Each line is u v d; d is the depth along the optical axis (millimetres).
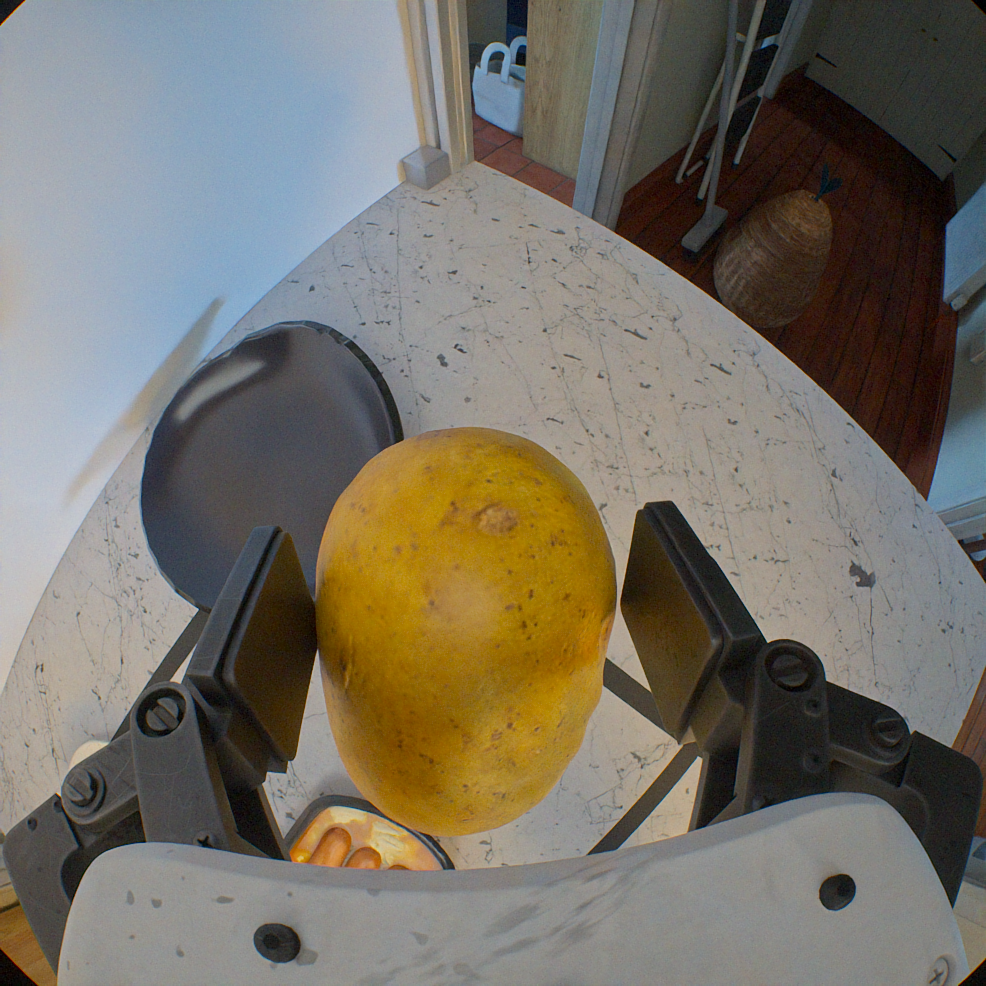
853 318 1296
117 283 267
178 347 373
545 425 390
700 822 56
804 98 1764
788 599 351
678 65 818
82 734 311
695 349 410
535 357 406
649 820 307
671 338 412
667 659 79
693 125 1218
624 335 412
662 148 1176
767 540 365
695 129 1261
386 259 437
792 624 346
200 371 358
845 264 1364
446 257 436
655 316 418
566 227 447
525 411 393
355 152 380
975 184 1183
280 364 375
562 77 1041
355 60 284
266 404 378
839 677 331
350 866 270
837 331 1277
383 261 436
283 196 355
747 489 376
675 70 830
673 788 314
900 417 1201
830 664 335
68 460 316
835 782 51
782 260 958
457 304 421
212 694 57
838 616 346
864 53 1360
